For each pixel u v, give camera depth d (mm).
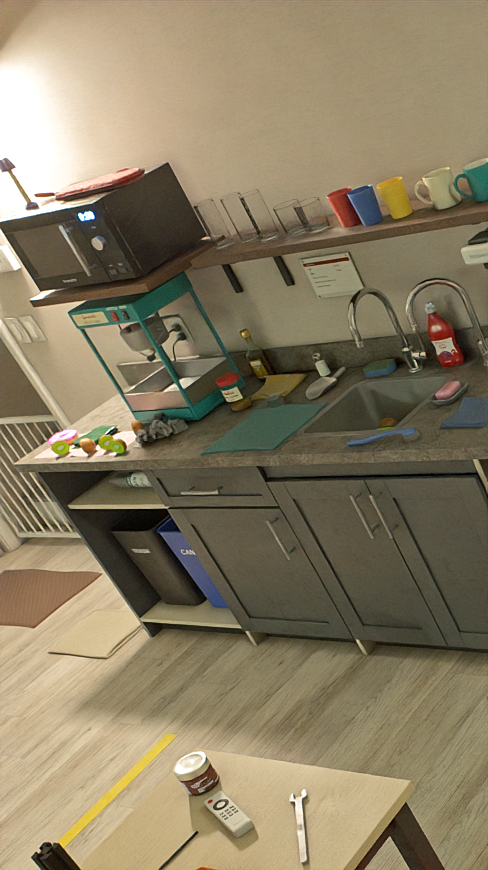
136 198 3735
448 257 3604
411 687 3922
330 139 3525
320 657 4263
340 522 3731
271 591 4168
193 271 4149
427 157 3411
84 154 4025
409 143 3409
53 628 5159
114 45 3673
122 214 3695
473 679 3848
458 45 3150
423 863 2436
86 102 3872
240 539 4044
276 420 3859
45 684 4751
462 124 3292
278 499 3786
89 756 4197
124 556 4678
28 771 4242
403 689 3927
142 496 4303
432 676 3937
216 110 3651
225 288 4131
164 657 4630
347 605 3998
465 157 3354
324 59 3362
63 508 4456
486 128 3266
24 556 5957
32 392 6152
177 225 3862
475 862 3149
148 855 2433
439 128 3333
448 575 3658
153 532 4465
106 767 4103
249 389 4223
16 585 5670
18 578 5734
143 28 3582
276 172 3697
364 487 3553
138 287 3731
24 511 6134
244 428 3889
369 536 3710
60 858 2280
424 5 3124
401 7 3157
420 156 3419
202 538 4145
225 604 4563
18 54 3874
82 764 4168
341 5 3233
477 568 3572
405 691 3913
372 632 4036
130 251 3723
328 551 3860
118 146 3931
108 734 4280
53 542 5996
